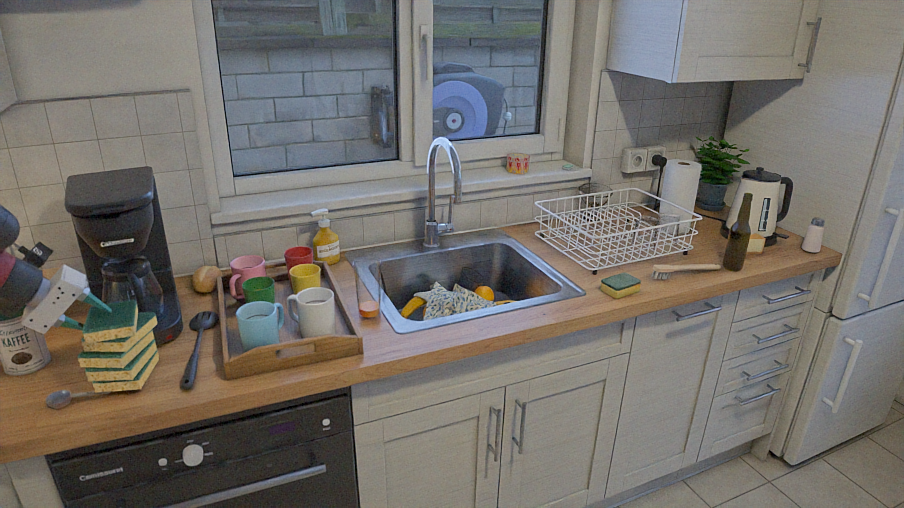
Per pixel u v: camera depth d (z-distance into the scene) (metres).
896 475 2.174
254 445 1.251
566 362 1.567
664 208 1.971
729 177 2.252
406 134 1.887
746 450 2.296
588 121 2.002
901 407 2.551
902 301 2.053
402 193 1.802
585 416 1.701
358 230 1.802
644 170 2.125
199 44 1.547
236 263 1.487
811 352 2.032
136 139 1.454
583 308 1.505
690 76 1.684
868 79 1.704
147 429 1.109
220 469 1.244
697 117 2.184
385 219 1.825
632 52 1.814
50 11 1.283
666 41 1.677
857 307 1.911
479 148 1.989
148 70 1.414
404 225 1.860
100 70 1.371
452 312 1.687
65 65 1.336
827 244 1.917
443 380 1.427
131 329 1.116
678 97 2.110
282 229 1.703
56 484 1.121
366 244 1.832
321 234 1.671
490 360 1.464
